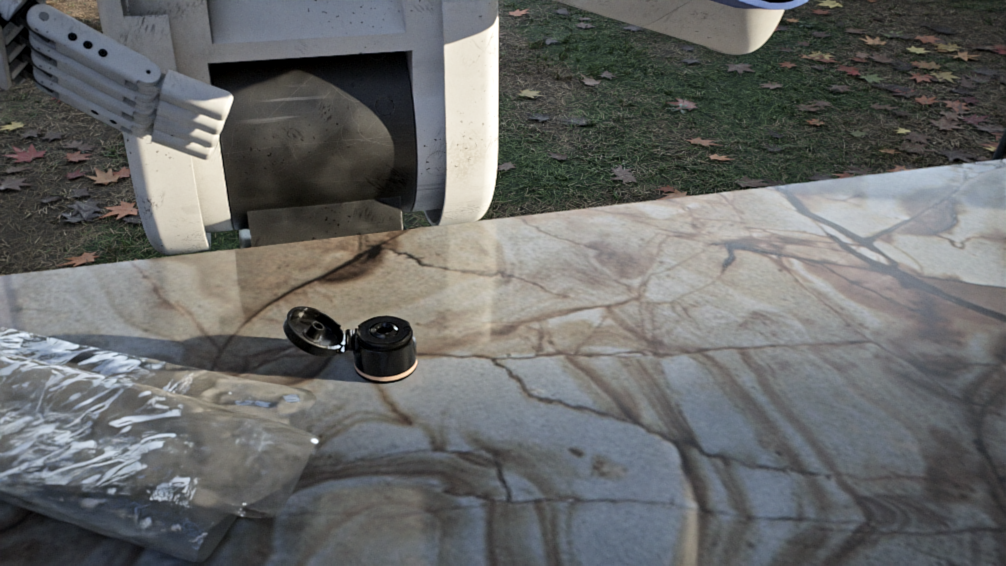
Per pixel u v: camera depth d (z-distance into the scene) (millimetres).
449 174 625
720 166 2581
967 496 430
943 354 517
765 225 628
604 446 451
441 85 615
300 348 469
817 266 588
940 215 644
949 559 400
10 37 433
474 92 601
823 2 3788
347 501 419
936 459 449
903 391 490
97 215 2289
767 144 2695
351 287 557
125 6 648
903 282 575
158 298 544
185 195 587
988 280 578
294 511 414
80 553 393
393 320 494
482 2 577
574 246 601
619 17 452
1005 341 528
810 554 400
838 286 569
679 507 420
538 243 603
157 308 536
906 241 615
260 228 629
